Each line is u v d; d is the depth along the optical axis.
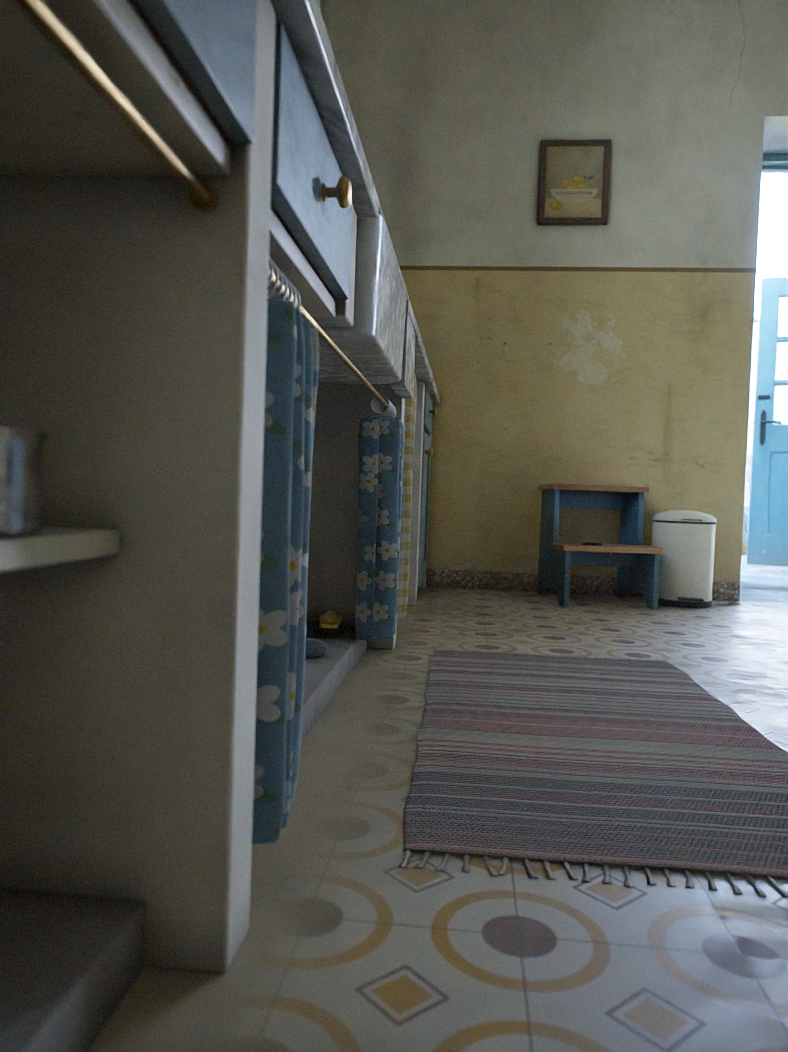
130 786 0.649
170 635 0.641
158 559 0.640
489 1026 0.596
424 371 2.612
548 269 3.405
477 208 3.426
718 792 1.088
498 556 3.469
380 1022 0.596
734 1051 0.579
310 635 1.879
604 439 3.406
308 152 0.810
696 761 1.218
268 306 0.737
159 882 0.649
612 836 0.933
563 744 1.281
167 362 0.633
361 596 1.824
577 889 0.812
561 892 0.805
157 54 0.476
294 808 0.993
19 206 0.641
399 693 1.590
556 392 3.420
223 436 0.631
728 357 3.343
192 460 0.634
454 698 1.547
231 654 0.637
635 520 3.217
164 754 0.645
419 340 2.119
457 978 0.654
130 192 0.632
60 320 0.641
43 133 0.556
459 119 3.421
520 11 3.380
